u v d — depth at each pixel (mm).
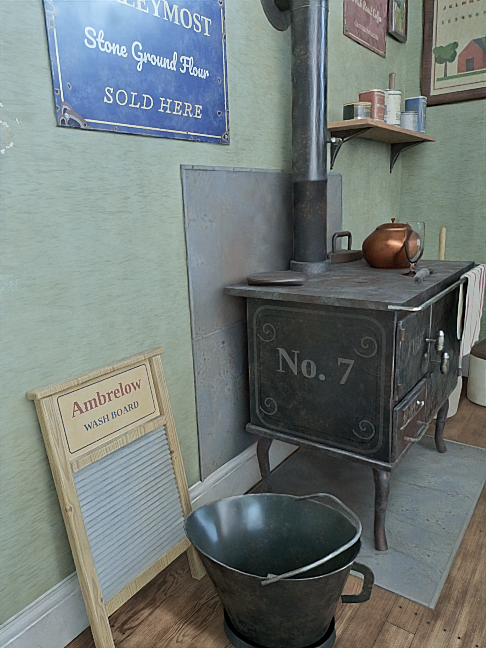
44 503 1034
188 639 1108
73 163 1001
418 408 1360
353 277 1469
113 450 1084
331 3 1793
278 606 975
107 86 1039
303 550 1182
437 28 2352
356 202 2172
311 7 1412
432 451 1869
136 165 1135
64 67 954
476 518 1481
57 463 978
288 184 1679
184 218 1280
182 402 1361
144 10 1096
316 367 1319
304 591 955
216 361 1459
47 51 929
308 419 1371
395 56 2355
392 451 1246
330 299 1196
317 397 1338
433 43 2376
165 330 1274
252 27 1430
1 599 978
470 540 1388
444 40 2346
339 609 1173
